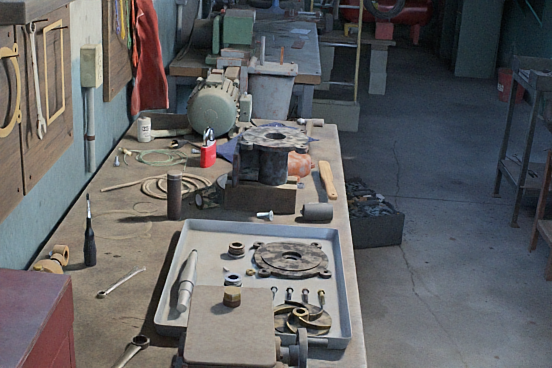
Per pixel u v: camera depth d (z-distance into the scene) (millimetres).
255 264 1527
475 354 2751
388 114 5733
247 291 1098
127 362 1204
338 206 1825
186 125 2391
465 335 2873
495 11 6831
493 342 2828
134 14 2229
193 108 2182
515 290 3215
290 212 1769
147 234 1644
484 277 3322
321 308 1350
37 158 1513
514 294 3182
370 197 3739
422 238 3686
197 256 1551
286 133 1764
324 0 2739
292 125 2431
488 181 4465
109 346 1244
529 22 6313
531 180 3872
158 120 2432
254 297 1083
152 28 2320
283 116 2708
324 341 1125
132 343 1237
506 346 2802
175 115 2490
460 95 6413
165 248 1587
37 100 1424
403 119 5624
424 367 2671
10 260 1460
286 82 2643
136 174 1979
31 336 519
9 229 1443
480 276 3330
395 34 8895
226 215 1754
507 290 3214
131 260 1531
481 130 5458
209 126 2025
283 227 1644
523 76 3798
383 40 6138
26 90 1414
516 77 3898
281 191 1751
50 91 1561
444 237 3705
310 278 1479
